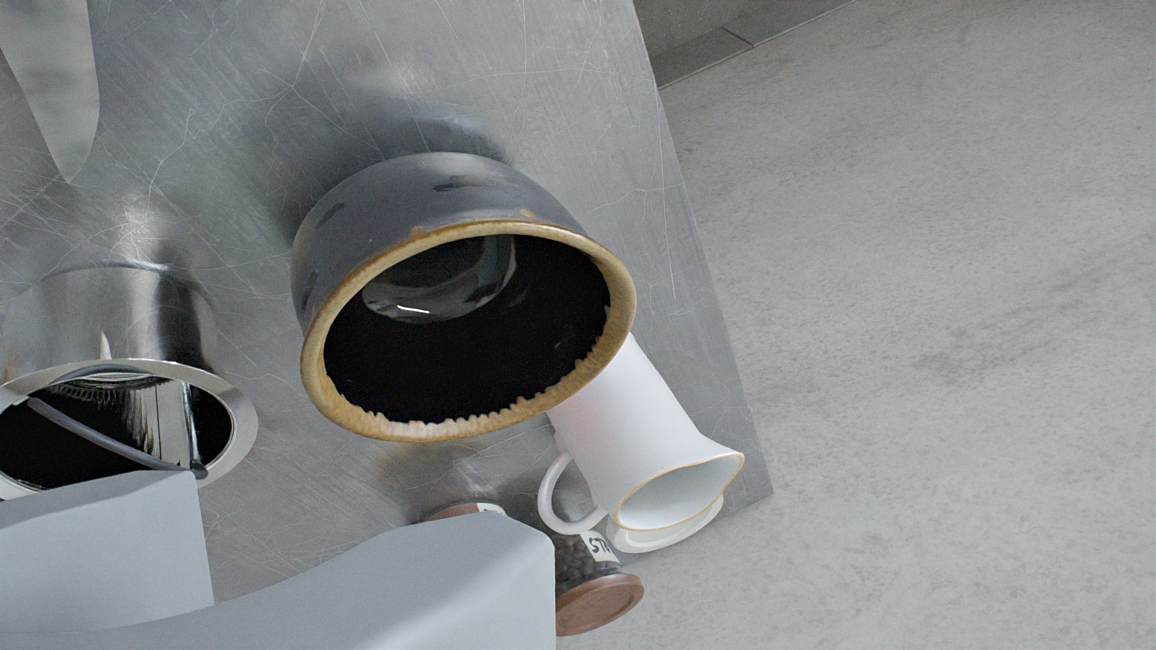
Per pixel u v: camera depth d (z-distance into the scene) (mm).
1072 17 1053
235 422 272
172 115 255
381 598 112
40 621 140
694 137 1103
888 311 807
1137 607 568
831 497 688
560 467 393
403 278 326
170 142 261
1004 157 911
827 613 623
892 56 1105
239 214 290
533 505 531
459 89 287
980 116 970
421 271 327
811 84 1112
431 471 457
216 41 244
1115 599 575
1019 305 769
